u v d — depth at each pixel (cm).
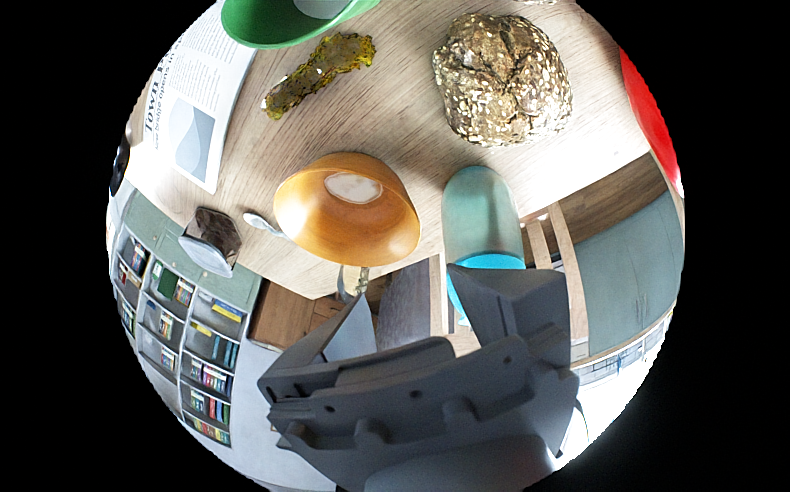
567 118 13.4
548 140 18.2
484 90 12.9
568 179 21.2
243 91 16.7
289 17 8.4
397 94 17.4
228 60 13.0
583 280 125.8
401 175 24.2
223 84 15.0
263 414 152.6
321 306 214.9
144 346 81.9
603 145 16.6
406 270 124.1
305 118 19.6
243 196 29.0
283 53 14.2
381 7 11.3
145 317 100.2
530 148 19.4
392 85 16.7
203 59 11.9
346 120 19.7
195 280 141.3
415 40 13.5
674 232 63.0
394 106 18.3
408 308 104.7
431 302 63.7
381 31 13.0
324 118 19.5
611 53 8.0
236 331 175.1
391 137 20.8
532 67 10.4
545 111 12.7
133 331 67.0
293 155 23.1
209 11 6.3
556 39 10.4
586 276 125.1
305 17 9.3
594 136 16.2
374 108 18.6
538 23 9.8
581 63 11.1
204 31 8.9
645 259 87.8
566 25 8.7
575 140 17.3
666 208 75.8
